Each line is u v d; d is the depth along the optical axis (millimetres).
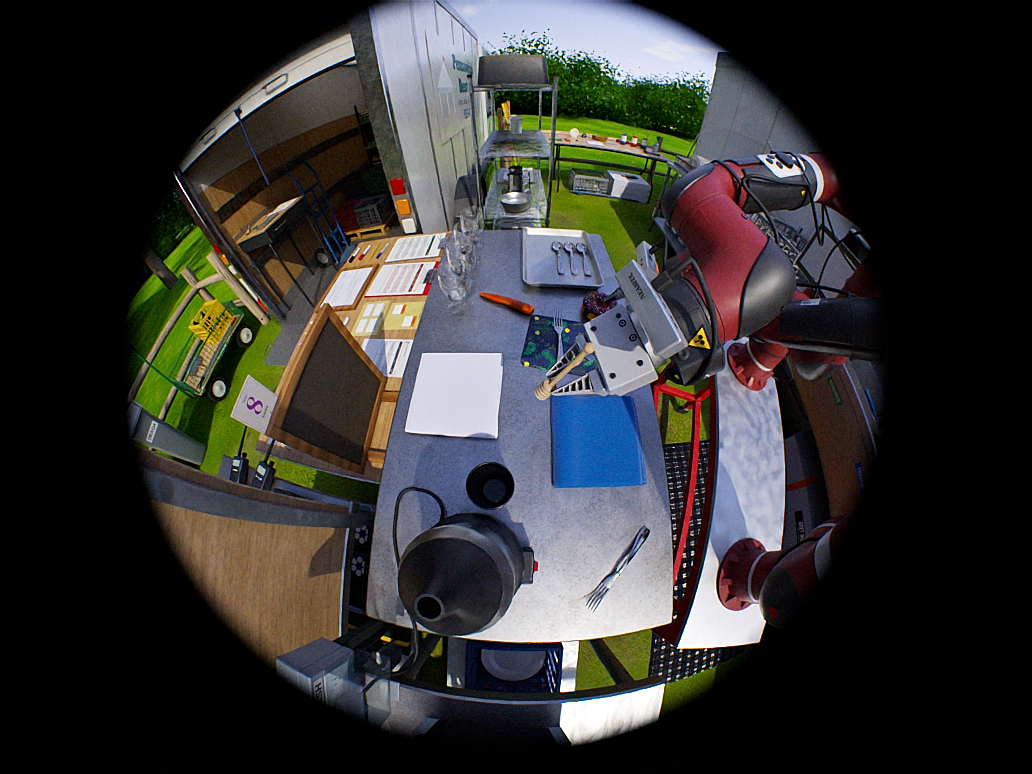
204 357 1473
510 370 599
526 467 482
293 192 1801
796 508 745
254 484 441
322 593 308
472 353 607
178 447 982
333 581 350
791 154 148
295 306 2118
